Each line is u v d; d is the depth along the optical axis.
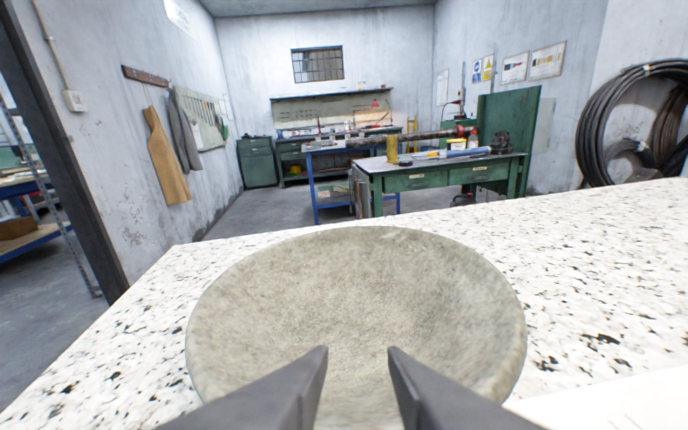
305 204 4.003
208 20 4.441
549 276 0.362
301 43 5.031
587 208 0.568
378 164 1.797
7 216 3.963
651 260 0.375
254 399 0.060
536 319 0.293
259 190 5.192
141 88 2.271
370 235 0.385
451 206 2.139
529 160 1.698
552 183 3.114
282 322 0.294
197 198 3.101
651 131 2.811
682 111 2.706
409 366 0.088
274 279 0.331
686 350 0.242
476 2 3.967
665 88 2.673
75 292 2.217
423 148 5.710
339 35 5.064
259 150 5.074
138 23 2.355
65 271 2.610
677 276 0.338
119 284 1.778
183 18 3.375
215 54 4.588
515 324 0.193
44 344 1.661
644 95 2.670
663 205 0.546
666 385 0.215
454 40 4.620
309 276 0.354
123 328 0.343
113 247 1.728
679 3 2.423
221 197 3.936
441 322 0.260
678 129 2.758
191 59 3.474
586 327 0.277
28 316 1.958
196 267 0.482
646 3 2.388
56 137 1.459
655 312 0.287
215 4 4.262
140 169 2.113
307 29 4.970
